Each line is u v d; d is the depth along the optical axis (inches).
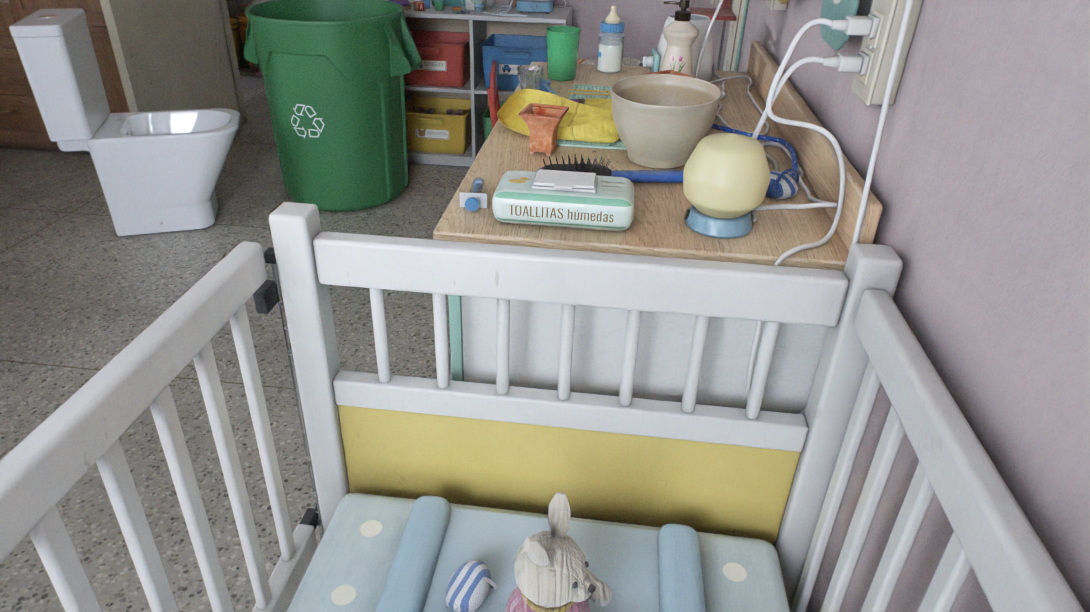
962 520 20.28
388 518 36.67
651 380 37.45
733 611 32.44
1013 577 17.72
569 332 33.16
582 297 31.83
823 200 37.90
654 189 39.79
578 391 38.43
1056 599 16.71
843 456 30.86
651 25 137.34
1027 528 18.52
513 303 36.20
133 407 24.07
